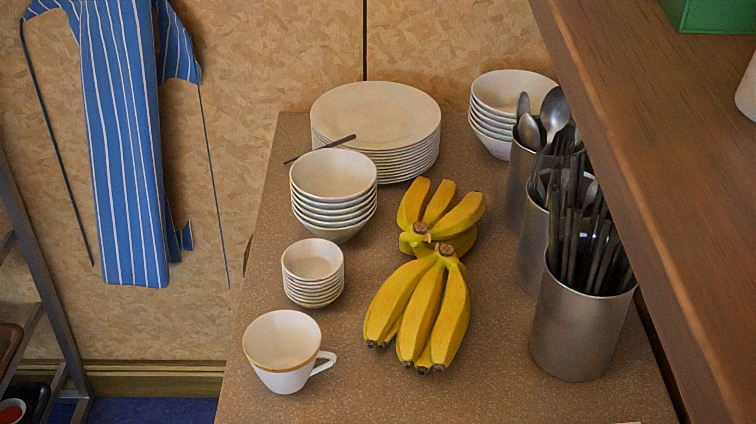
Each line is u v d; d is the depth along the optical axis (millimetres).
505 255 992
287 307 912
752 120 293
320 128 1088
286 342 834
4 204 1416
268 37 1238
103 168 1302
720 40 351
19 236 1467
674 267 227
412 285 852
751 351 201
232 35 1236
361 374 833
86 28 1153
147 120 1221
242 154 1388
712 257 230
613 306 752
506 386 822
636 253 254
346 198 919
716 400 194
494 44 1246
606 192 287
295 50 1253
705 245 235
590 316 758
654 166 269
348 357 852
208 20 1219
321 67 1273
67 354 1693
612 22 366
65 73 1281
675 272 225
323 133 1074
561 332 788
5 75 1283
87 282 1599
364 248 1000
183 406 1813
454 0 1197
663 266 230
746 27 354
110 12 1117
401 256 988
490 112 1092
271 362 833
